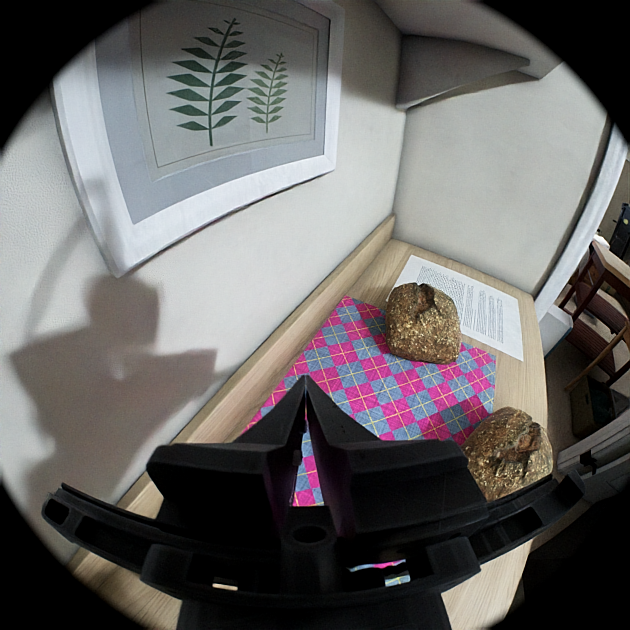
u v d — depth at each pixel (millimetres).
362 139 338
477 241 581
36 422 87
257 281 269
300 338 400
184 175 128
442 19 168
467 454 240
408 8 162
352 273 510
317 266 389
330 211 351
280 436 70
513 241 516
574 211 361
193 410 248
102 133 70
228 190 162
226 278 224
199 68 91
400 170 581
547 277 501
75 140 58
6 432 64
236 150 154
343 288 496
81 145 62
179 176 126
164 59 71
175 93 91
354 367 395
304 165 224
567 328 1130
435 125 452
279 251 283
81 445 124
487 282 585
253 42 104
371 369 393
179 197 133
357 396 358
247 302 268
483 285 573
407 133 503
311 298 394
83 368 120
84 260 102
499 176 443
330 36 146
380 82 297
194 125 115
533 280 535
